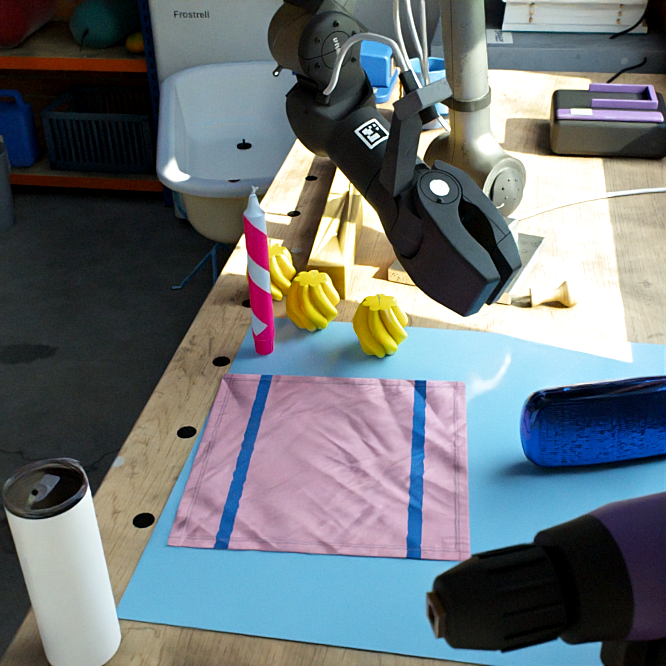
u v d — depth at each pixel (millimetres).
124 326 2760
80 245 3199
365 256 1198
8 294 2935
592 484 832
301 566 761
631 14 1901
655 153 1415
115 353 2642
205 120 2866
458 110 1039
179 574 757
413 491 829
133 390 2493
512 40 1898
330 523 799
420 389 954
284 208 1323
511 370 979
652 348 1006
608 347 1010
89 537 633
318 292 1021
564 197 1327
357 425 909
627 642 465
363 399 943
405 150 844
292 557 769
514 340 1026
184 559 771
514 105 1644
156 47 2952
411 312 1083
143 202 3473
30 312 2841
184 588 745
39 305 2874
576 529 436
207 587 745
